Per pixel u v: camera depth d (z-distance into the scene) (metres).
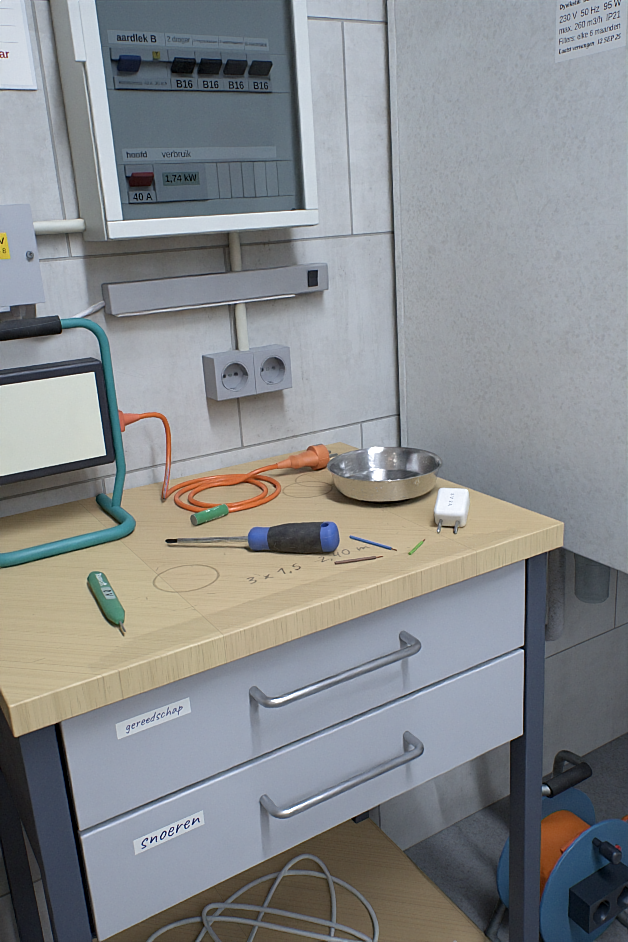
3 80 0.985
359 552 0.903
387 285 1.339
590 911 1.291
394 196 1.279
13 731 0.660
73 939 0.755
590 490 1.059
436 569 0.862
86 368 0.982
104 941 1.294
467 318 1.193
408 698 0.913
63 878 0.736
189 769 0.780
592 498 1.059
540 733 1.048
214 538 0.934
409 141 1.223
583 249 0.991
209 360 1.176
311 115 1.090
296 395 1.296
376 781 0.914
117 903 0.771
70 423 0.985
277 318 1.249
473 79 1.088
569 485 1.089
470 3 1.066
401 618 0.879
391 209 1.311
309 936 1.267
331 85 1.210
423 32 1.151
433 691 0.929
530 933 1.135
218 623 0.764
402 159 1.245
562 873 1.303
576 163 0.975
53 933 0.762
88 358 1.005
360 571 0.855
